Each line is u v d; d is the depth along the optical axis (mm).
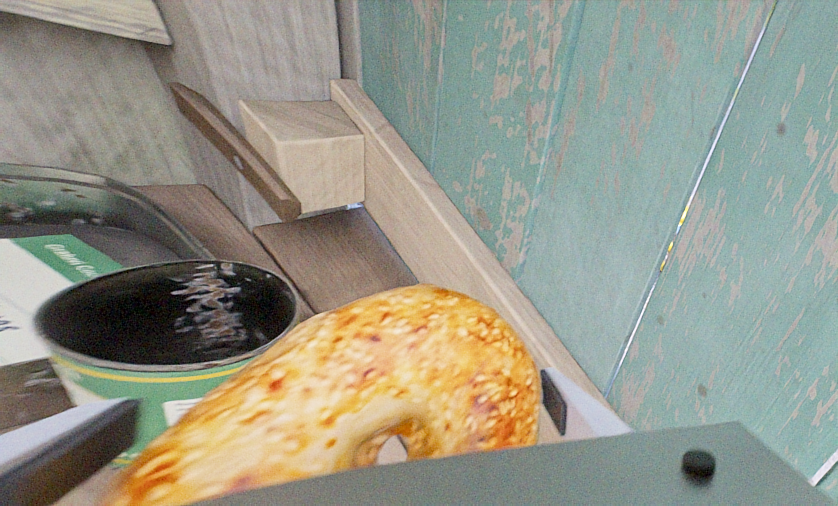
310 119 482
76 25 457
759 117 274
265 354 149
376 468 78
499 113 405
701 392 356
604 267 381
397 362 154
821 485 315
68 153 538
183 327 424
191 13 447
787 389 311
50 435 133
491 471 80
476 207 461
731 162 291
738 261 307
